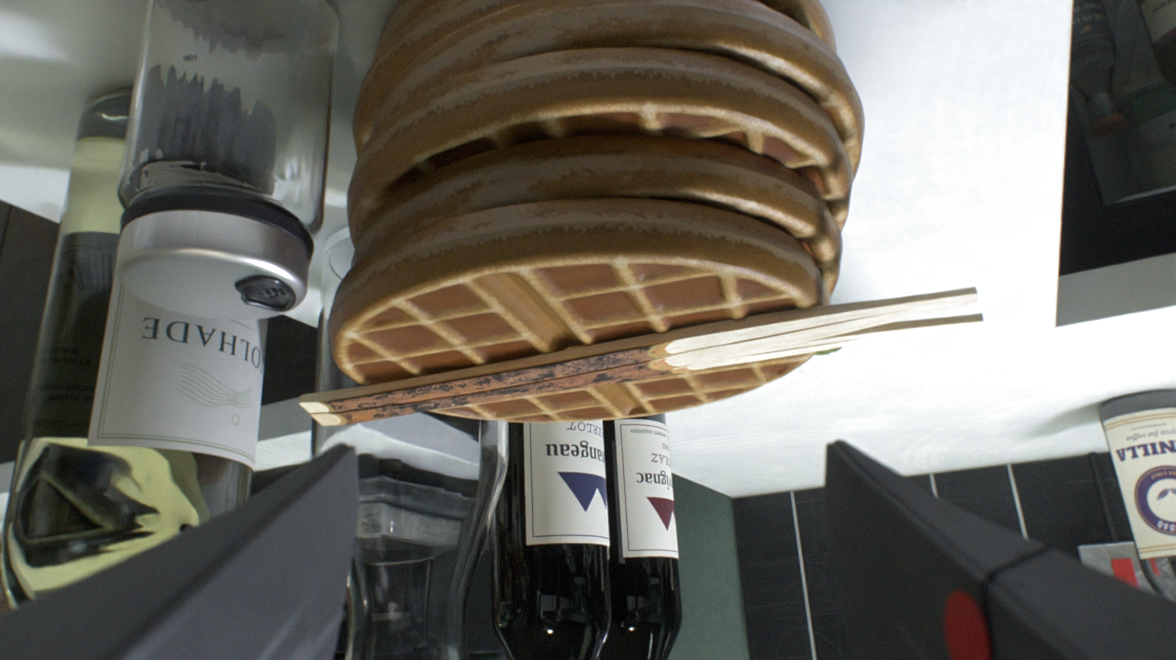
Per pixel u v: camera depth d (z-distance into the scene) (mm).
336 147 365
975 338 652
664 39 230
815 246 270
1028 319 617
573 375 295
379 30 299
